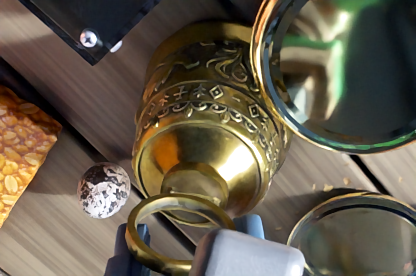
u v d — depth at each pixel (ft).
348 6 0.766
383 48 0.790
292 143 1.127
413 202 1.179
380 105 0.830
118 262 0.733
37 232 1.261
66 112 1.119
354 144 0.865
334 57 0.800
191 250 1.270
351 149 0.867
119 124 1.125
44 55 1.066
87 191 1.082
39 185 1.203
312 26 0.781
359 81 0.815
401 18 0.770
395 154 1.129
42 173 1.189
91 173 1.102
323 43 0.791
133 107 1.107
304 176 1.161
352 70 0.807
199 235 1.242
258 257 0.396
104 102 1.105
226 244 0.393
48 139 1.089
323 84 0.819
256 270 0.394
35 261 1.300
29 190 1.210
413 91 0.818
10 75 1.096
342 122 0.846
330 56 0.799
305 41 0.791
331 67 0.807
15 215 1.242
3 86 1.086
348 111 0.837
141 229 0.793
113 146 1.149
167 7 1.013
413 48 0.789
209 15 1.016
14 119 1.070
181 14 1.018
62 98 1.105
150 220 1.231
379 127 0.847
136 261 0.739
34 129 1.079
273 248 0.401
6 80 1.095
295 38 0.790
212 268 0.389
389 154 1.130
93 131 1.135
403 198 1.176
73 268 1.304
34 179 1.197
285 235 1.231
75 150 1.159
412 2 0.760
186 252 1.267
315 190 1.175
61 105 1.112
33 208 1.231
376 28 0.778
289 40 0.792
